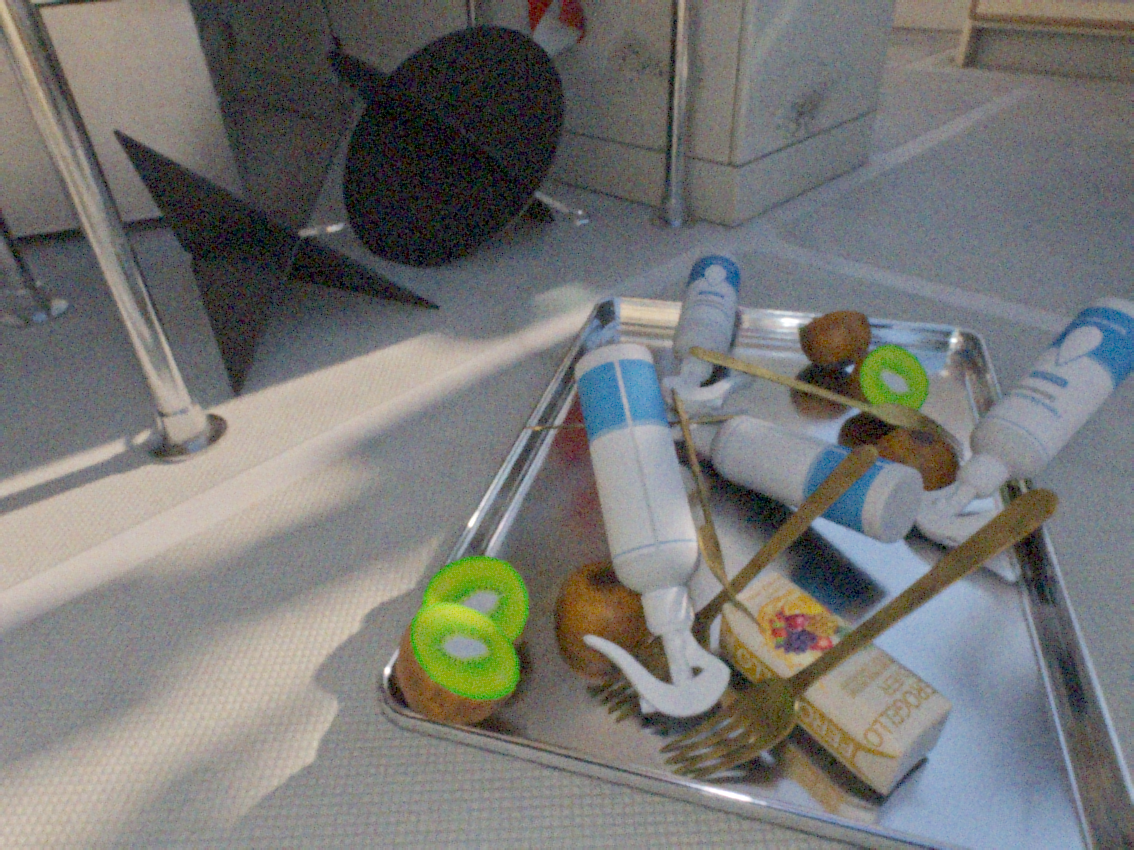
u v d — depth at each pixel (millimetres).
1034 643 388
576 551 455
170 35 838
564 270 807
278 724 366
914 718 313
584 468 521
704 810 324
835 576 431
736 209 883
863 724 314
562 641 395
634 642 384
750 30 775
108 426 588
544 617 414
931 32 2060
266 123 1430
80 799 338
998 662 379
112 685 388
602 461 387
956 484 455
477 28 863
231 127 1019
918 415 522
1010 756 338
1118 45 1478
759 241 859
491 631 353
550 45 899
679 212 897
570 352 608
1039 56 1574
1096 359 445
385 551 462
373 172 885
